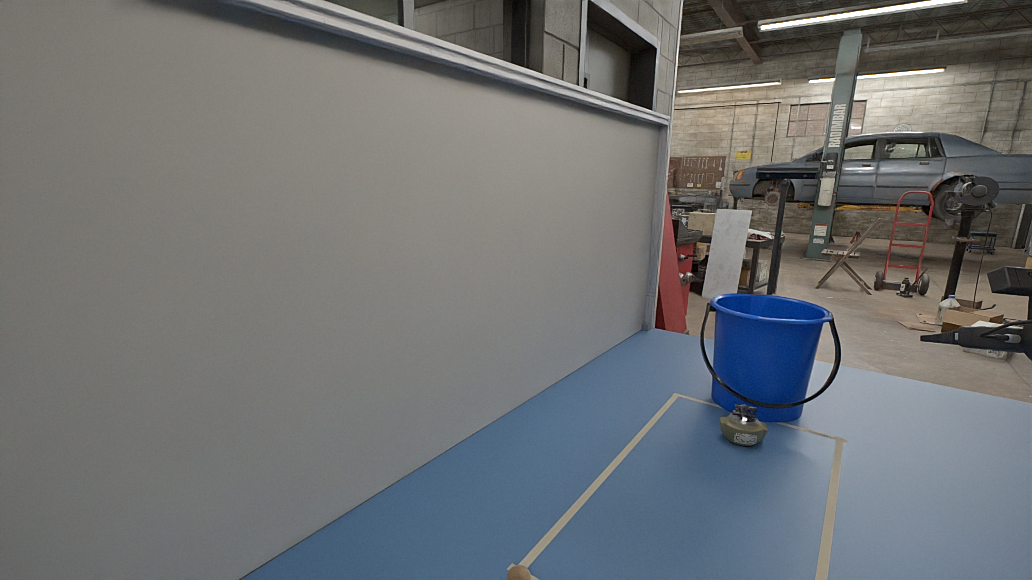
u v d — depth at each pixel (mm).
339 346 762
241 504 670
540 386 1297
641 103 2940
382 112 763
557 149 1192
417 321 892
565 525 801
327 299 732
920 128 10769
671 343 1713
